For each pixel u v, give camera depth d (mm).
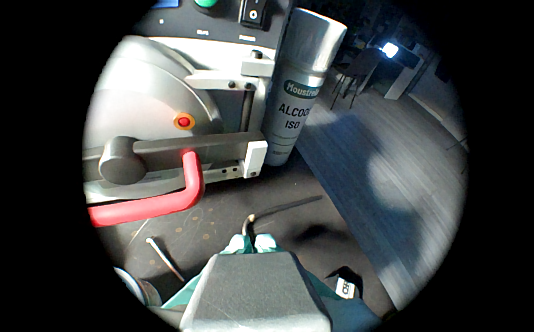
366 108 2702
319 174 1385
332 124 2002
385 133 2285
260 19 109
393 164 1813
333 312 53
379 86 3491
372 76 4151
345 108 2435
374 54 1767
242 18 106
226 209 227
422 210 1447
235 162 195
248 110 146
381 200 1384
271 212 237
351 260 225
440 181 1909
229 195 242
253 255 58
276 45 130
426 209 1473
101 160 92
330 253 225
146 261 160
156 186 156
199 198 108
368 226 1172
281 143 262
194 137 126
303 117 236
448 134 3462
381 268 979
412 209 1417
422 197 1577
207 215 215
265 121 255
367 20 2127
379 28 4991
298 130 254
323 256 220
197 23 98
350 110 2441
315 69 183
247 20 106
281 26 120
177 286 155
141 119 104
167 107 106
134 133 108
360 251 237
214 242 196
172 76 97
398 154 2002
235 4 98
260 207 243
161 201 95
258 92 157
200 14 94
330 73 2923
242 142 140
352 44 2120
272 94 225
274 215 241
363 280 209
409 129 2718
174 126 119
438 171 2066
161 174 147
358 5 4903
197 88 111
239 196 245
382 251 1063
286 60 187
